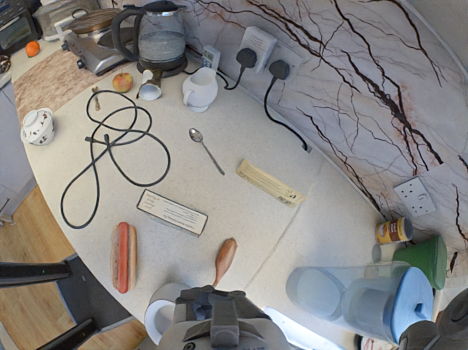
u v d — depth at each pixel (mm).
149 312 165
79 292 630
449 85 142
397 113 269
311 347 273
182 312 124
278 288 322
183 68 486
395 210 416
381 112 296
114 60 409
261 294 311
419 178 301
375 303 168
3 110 411
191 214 256
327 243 388
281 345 76
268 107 510
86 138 331
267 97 487
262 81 457
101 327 590
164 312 252
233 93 502
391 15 148
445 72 136
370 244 420
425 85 185
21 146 642
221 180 385
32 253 753
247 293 306
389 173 369
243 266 326
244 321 94
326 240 391
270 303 306
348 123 376
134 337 786
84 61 375
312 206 417
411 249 363
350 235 414
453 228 261
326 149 476
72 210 277
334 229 408
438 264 242
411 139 274
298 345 272
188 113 434
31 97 330
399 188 360
